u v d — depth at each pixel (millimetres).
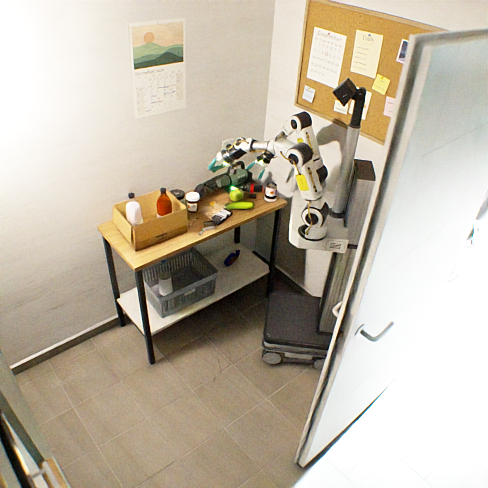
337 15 1972
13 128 1720
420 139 1024
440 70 917
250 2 2146
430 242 1536
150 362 2533
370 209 1138
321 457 2146
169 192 2281
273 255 2788
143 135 2175
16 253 2035
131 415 2275
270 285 2960
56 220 2096
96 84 1865
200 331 2773
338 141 2303
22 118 1724
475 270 3402
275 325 2523
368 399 2288
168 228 2156
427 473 2081
